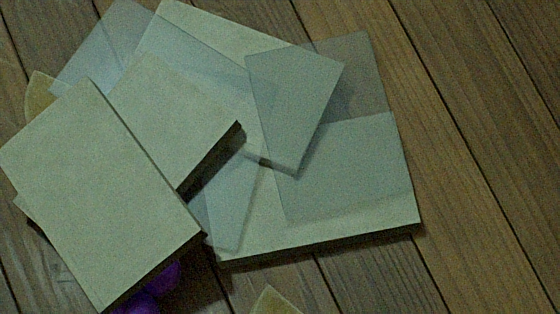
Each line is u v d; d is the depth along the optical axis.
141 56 1.027
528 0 1.097
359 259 1.018
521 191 1.036
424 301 1.005
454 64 1.076
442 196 1.035
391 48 1.082
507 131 1.055
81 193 0.970
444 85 1.070
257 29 1.090
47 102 1.040
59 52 1.085
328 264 1.017
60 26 1.093
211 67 1.041
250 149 1.017
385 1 1.098
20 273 1.017
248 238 1.002
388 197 1.013
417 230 1.026
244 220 1.008
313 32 1.088
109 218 0.957
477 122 1.058
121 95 1.018
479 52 1.080
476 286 1.009
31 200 0.983
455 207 1.032
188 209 0.957
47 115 1.000
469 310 1.002
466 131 1.055
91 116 0.988
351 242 1.020
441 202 1.034
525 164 1.044
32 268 1.019
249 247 0.999
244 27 1.053
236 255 0.997
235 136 1.020
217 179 1.024
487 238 1.023
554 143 1.050
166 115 1.005
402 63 1.077
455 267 1.015
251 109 1.027
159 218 0.945
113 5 1.100
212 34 1.052
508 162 1.045
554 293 1.006
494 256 1.017
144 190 0.956
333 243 1.012
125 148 0.971
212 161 1.031
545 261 1.015
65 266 1.019
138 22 1.094
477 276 1.012
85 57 1.083
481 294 1.007
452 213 1.030
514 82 1.070
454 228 1.026
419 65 1.076
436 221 1.028
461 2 1.097
